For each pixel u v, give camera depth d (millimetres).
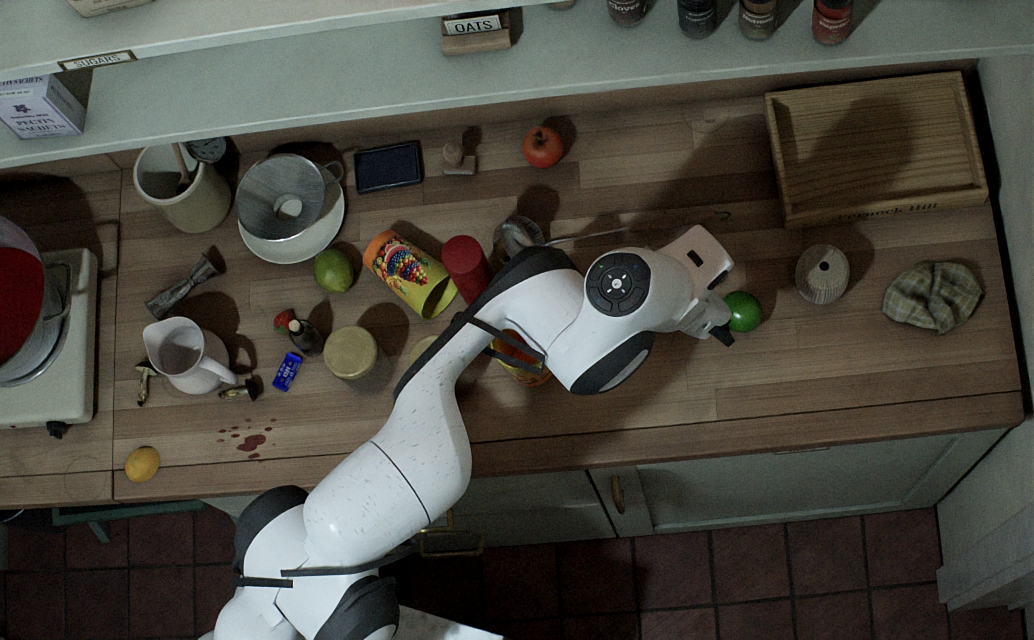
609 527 2548
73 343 1983
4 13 1341
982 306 1900
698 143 2024
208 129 1609
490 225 2025
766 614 2683
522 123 2067
